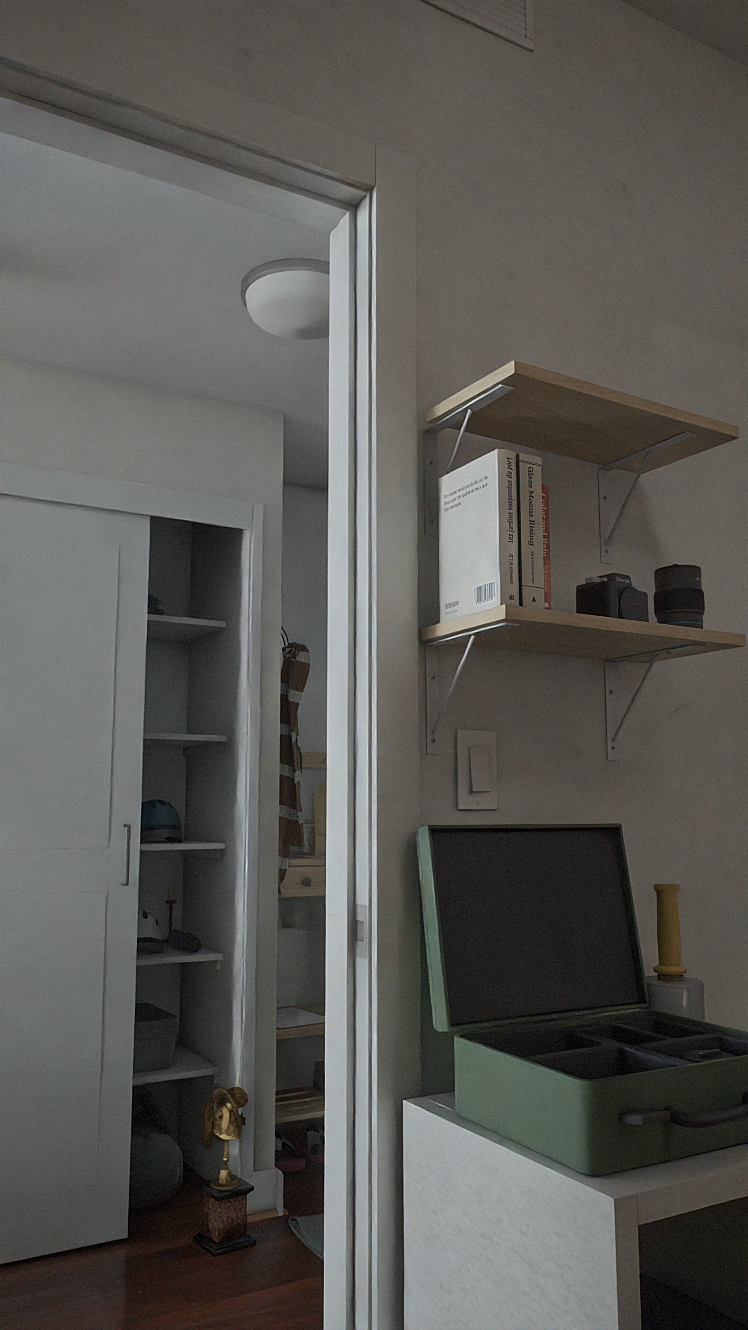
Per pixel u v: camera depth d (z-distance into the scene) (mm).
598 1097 1045
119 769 2851
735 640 1476
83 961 2736
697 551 1762
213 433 3116
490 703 1501
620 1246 976
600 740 1598
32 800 2723
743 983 1687
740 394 1872
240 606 3153
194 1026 3335
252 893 2979
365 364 1474
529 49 1705
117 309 2569
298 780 3214
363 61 1532
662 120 1859
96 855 2790
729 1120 1071
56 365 2892
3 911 2652
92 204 2124
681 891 1644
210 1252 2632
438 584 1481
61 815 2755
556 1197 1049
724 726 1741
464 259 1582
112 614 2894
